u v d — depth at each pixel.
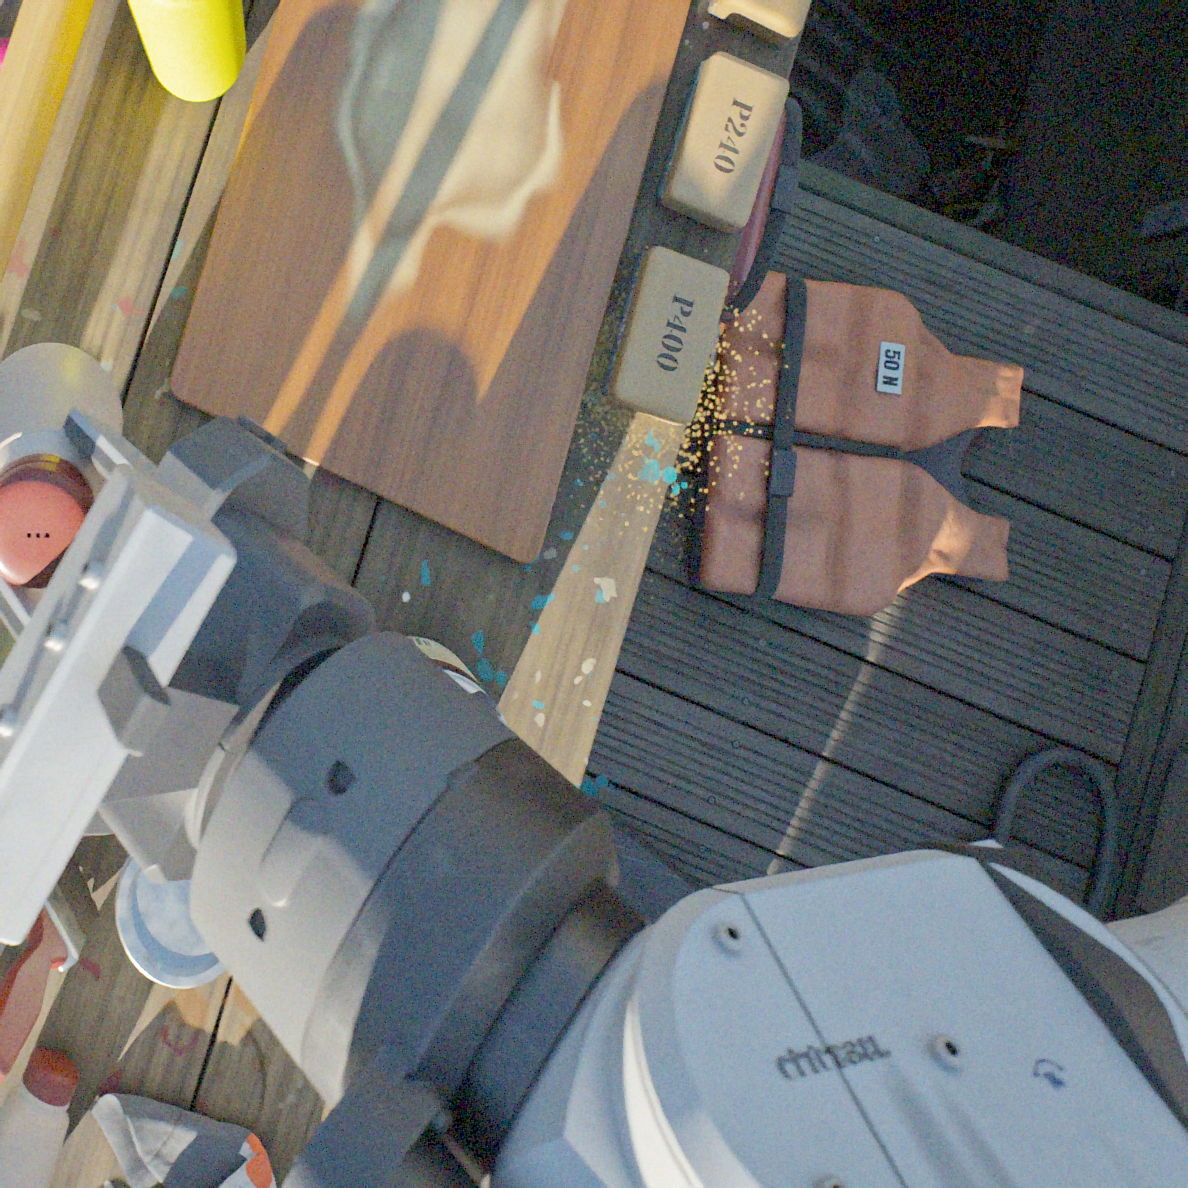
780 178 1.078
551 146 0.720
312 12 0.726
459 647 0.717
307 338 0.714
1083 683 1.505
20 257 0.732
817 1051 0.165
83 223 0.733
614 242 0.718
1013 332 1.532
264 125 0.722
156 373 0.727
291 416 0.712
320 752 0.223
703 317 0.697
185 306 0.730
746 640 1.509
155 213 0.733
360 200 0.719
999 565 1.450
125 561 0.197
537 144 0.721
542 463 0.710
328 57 0.725
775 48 0.739
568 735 0.714
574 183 0.720
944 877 0.194
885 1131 0.157
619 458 0.724
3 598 0.324
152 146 0.736
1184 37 2.062
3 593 0.325
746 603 1.511
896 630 1.509
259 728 0.250
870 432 1.441
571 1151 0.172
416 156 0.720
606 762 1.500
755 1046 0.165
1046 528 1.517
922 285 1.536
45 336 0.729
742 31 0.739
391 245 0.718
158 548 0.200
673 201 0.709
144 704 0.187
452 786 0.215
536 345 0.714
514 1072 0.192
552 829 0.210
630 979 0.182
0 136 0.643
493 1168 0.196
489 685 0.716
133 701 0.189
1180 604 1.511
